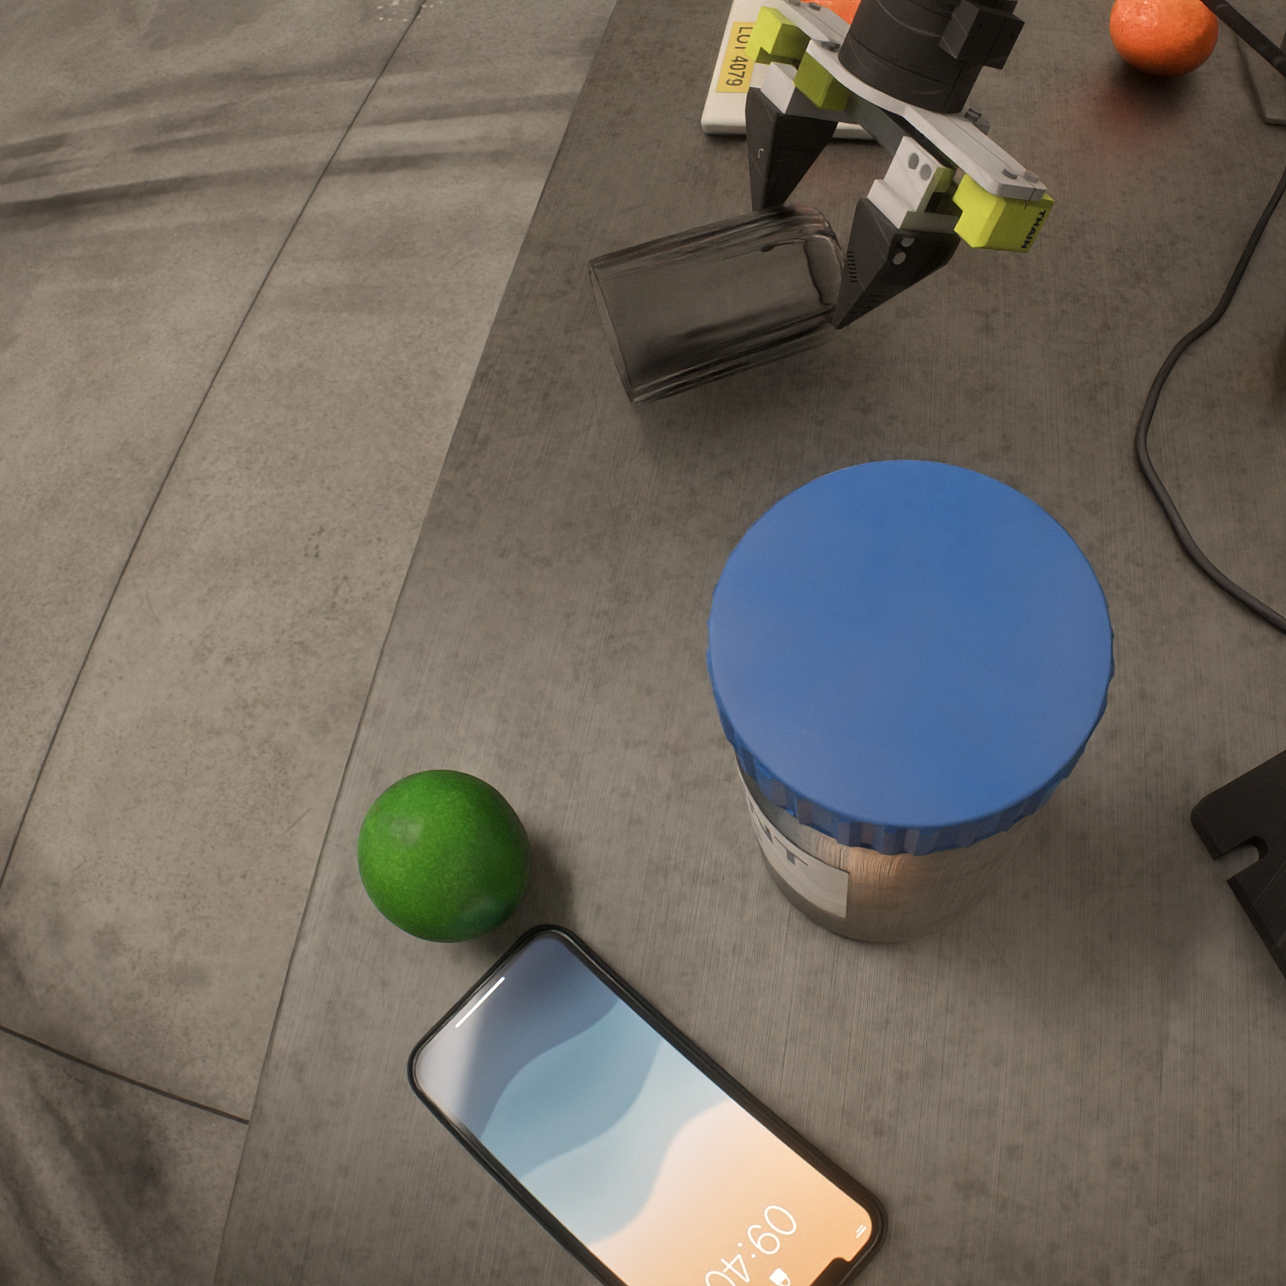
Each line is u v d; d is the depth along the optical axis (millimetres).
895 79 394
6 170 2130
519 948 332
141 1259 917
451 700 396
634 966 335
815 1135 299
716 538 431
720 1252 272
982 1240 275
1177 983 316
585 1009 319
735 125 571
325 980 335
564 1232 277
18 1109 1014
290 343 1719
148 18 2454
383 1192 292
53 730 1324
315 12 2355
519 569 429
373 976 335
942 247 413
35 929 1154
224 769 1284
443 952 340
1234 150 547
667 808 367
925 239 398
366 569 1451
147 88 2249
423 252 1820
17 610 1444
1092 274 500
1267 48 272
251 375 1684
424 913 305
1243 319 478
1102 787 358
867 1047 314
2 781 1279
